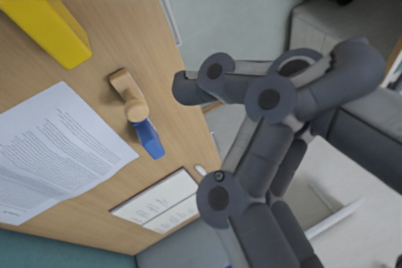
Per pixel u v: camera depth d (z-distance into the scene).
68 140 0.334
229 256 0.064
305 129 0.081
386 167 0.057
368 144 0.059
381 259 1.038
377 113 0.058
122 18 0.267
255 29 1.499
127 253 0.802
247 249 0.059
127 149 0.426
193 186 0.633
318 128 0.070
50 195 0.419
